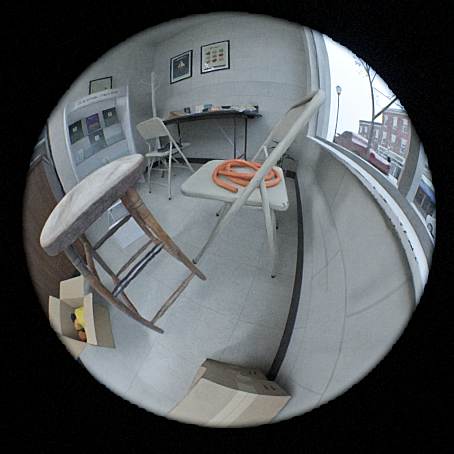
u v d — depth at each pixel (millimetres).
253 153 1537
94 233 841
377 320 54
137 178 222
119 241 711
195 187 447
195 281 633
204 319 484
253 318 486
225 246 804
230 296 576
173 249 414
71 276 388
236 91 1028
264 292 583
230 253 766
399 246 68
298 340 270
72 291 235
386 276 82
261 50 490
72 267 401
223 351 364
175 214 1030
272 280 630
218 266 703
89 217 121
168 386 164
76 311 185
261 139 1375
